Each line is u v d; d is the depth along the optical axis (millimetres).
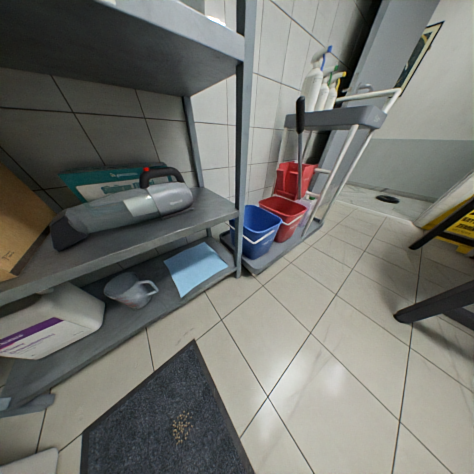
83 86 363
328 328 623
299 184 688
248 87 286
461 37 1384
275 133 867
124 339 482
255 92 651
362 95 740
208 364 518
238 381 482
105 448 369
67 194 452
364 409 434
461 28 1366
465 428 403
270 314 670
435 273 894
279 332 608
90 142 423
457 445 380
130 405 431
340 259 987
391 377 494
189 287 635
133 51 230
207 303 710
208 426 402
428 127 1750
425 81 1639
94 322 468
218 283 809
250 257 779
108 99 400
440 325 637
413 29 882
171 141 551
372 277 860
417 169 1954
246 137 348
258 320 647
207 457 362
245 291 769
